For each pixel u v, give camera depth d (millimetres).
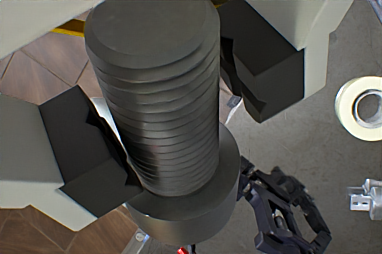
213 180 90
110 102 64
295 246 280
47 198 59
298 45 62
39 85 1449
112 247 1457
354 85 329
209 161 82
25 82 1462
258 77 62
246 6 70
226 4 72
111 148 64
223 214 95
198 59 54
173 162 74
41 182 55
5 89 1488
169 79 55
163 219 86
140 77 53
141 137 68
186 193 86
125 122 64
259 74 62
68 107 67
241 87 74
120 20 55
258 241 270
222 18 70
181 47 52
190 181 82
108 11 56
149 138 66
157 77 53
